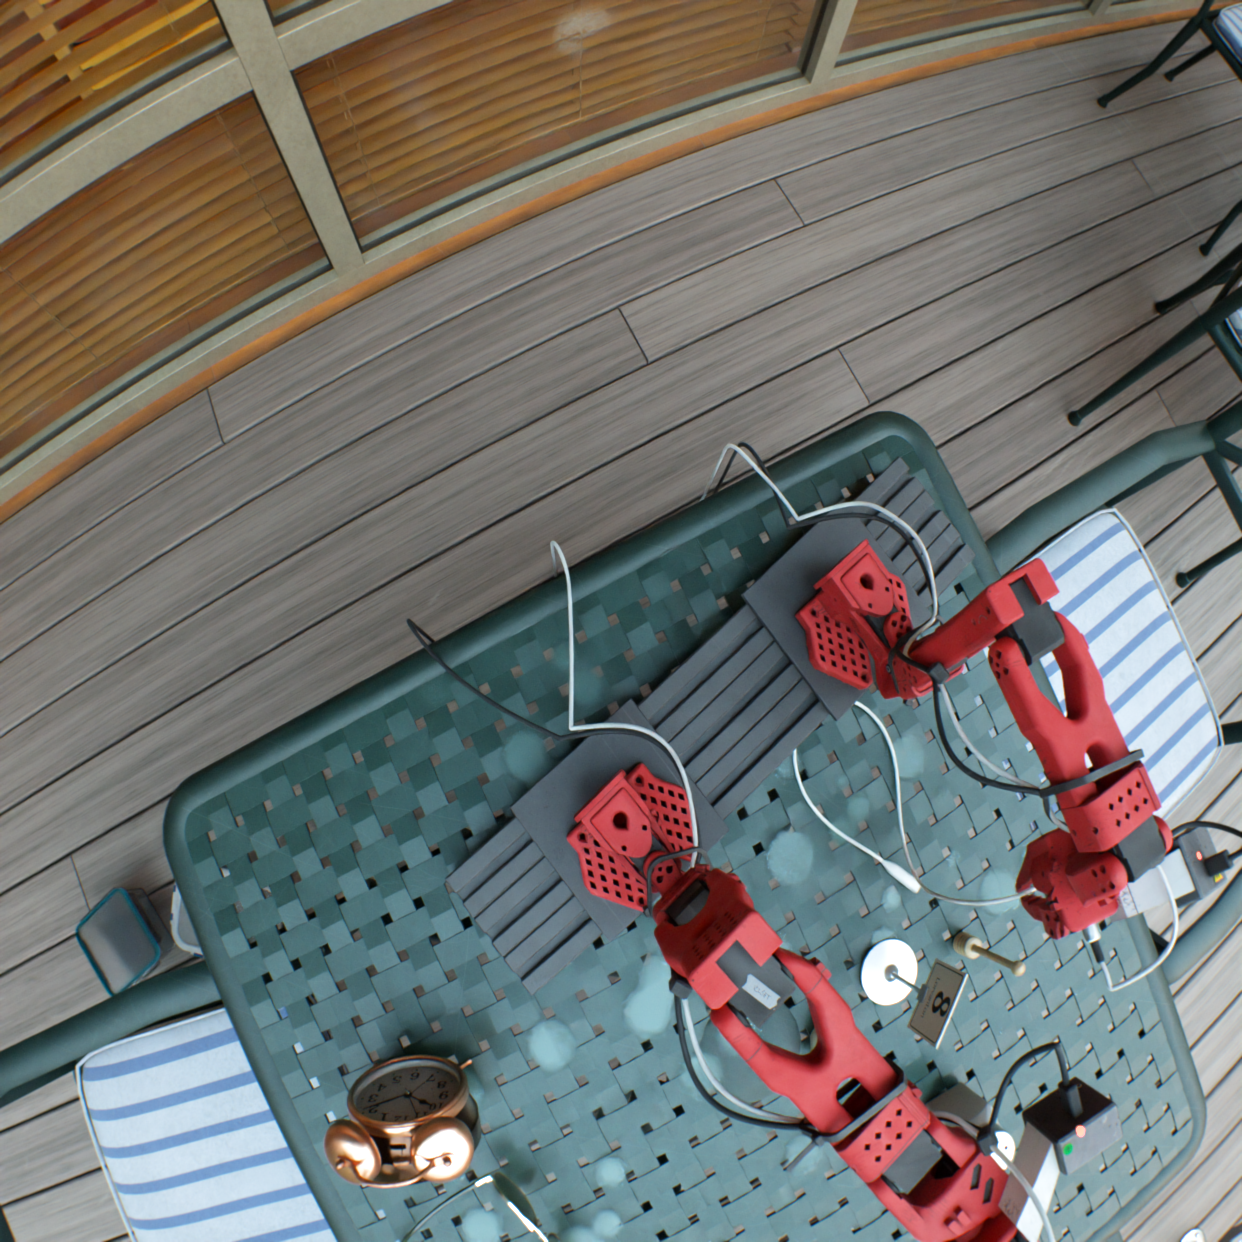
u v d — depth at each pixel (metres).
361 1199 0.572
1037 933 0.651
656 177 1.634
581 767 0.616
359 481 1.455
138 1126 0.777
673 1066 0.615
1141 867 0.356
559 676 0.679
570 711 0.616
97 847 1.280
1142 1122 0.613
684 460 1.497
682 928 0.433
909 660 0.500
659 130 1.605
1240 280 1.173
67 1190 1.126
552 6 1.284
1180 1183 1.235
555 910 0.599
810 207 1.643
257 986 0.607
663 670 0.684
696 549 0.708
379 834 0.642
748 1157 0.600
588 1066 0.611
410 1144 0.476
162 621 1.378
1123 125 1.804
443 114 1.418
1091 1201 0.594
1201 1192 1.230
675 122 1.613
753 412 1.526
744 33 1.619
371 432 1.491
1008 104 1.773
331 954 0.618
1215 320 1.154
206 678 1.361
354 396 1.489
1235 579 1.527
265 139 1.242
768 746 0.640
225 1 0.827
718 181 1.641
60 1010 1.207
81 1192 1.129
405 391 1.496
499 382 1.511
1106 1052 0.628
